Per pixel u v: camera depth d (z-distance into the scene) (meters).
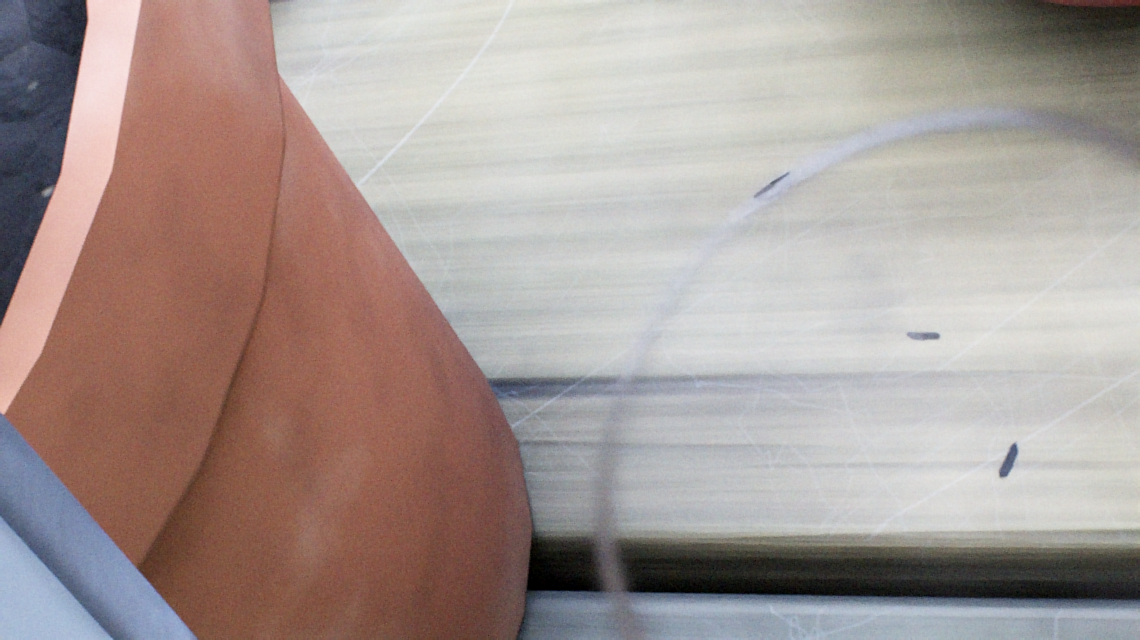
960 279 0.292
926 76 0.305
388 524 0.269
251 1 0.242
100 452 0.219
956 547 0.282
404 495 0.271
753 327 0.303
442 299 0.326
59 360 0.212
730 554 0.296
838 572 0.294
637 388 0.307
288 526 0.252
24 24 0.238
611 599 0.300
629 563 0.305
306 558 0.256
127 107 0.218
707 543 0.297
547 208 0.323
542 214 0.323
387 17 0.348
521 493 0.304
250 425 0.243
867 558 0.288
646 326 0.310
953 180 0.298
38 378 0.211
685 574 0.304
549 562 0.310
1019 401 0.283
